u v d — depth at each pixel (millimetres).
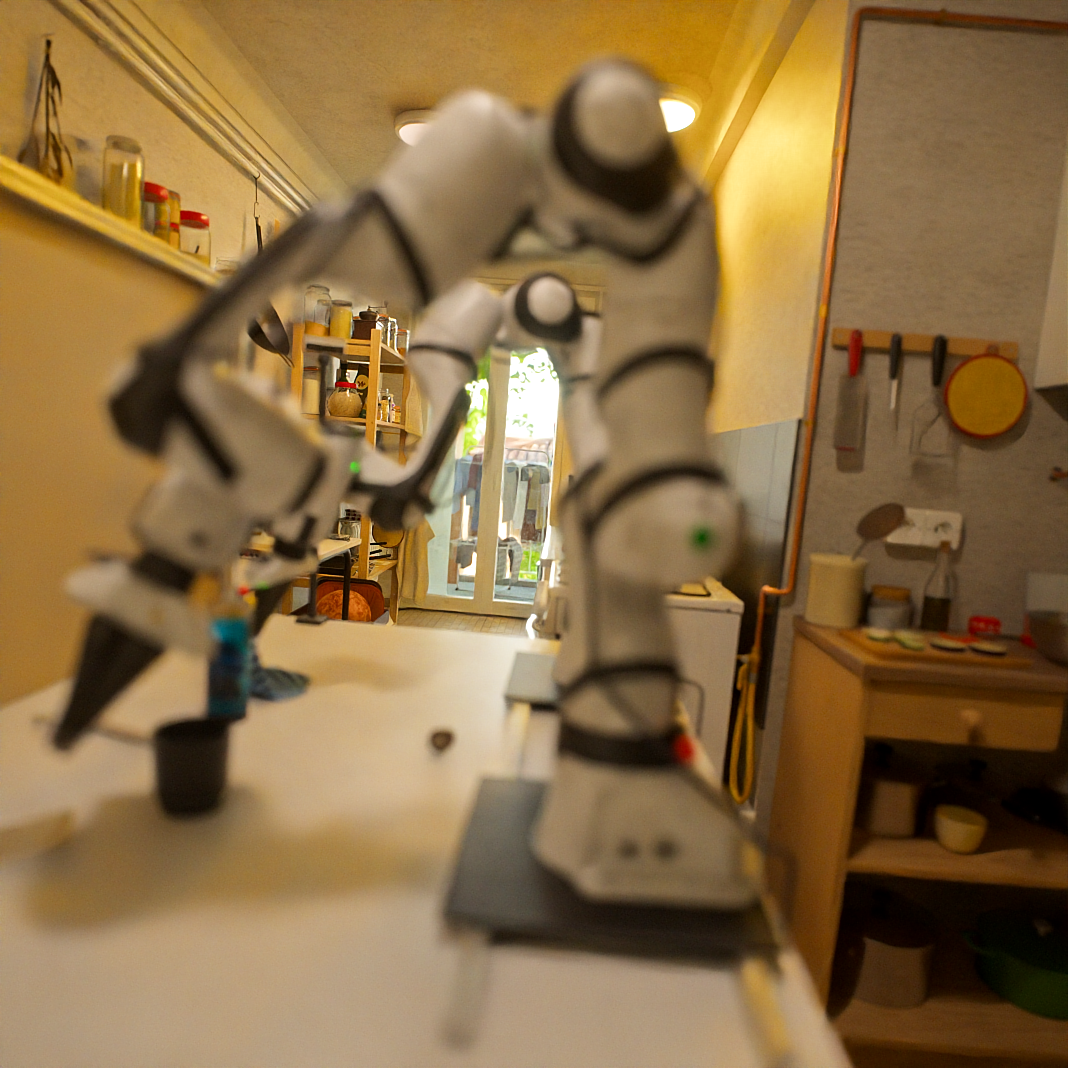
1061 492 1745
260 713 1130
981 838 1467
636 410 660
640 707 697
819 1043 556
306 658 1434
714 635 1914
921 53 1649
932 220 1688
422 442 1156
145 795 847
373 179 3794
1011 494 1751
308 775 934
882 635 1502
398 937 638
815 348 1732
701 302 661
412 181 608
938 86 1655
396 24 2369
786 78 2138
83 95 1978
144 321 1341
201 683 1242
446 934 647
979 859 1465
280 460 625
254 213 3008
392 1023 540
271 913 655
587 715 708
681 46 2366
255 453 614
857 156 1680
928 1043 1456
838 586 1655
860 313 1718
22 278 1037
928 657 1399
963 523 1763
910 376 1730
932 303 1709
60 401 1139
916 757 1832
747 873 718
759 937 634
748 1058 533
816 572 1686
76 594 681
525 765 1019
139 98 2227
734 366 2532
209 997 550
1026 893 1861
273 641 1534
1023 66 1643
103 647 669
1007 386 1692
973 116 1659
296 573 1169
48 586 1148
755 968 603
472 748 1063
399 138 3260
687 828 694
